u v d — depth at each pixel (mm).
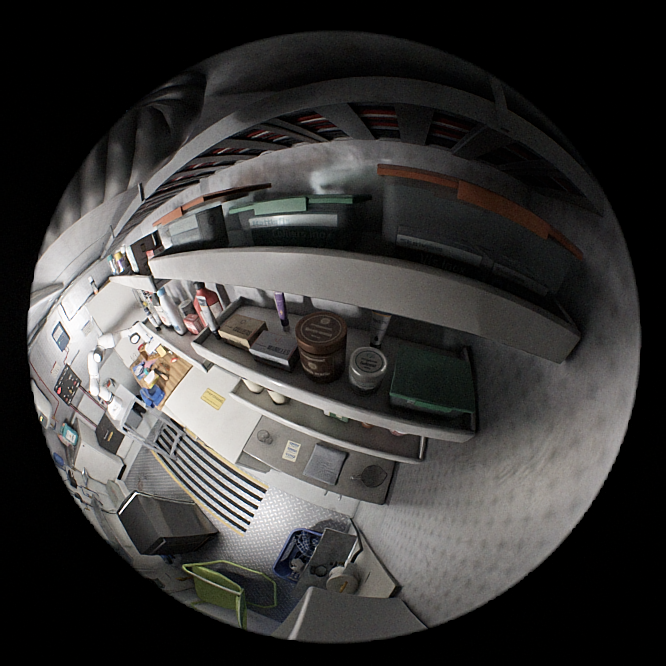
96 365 581
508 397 214
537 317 99
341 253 144
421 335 463
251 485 1285
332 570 322
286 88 72
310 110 85
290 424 579
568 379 91
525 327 111
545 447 93
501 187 164
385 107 73
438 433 292
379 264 136
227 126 91
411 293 143
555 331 93
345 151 232
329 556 529
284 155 259
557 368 115
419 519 295
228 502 1111
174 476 1146
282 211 172
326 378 382
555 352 103
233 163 245
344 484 693
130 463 1004
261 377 376
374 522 596
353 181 273
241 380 708
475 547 86
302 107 77
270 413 600
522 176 99
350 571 289
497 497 127
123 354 1053
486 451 216
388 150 209
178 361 1229
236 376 1193
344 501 1230
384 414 314
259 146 173
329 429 592
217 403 1007
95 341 919
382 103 66
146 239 332
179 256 210
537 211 132
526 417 153
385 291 151
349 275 152
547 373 134
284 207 168
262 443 830
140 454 1166
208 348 470
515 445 152
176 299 846
